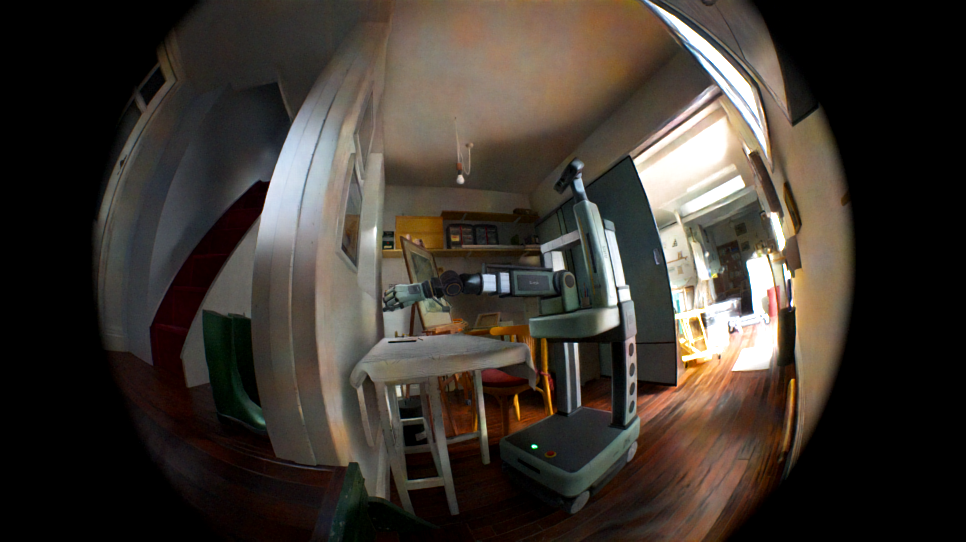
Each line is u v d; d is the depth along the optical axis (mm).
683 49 777
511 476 755
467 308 2766
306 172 471
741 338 1346
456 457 1052
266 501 121
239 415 337
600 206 2155
